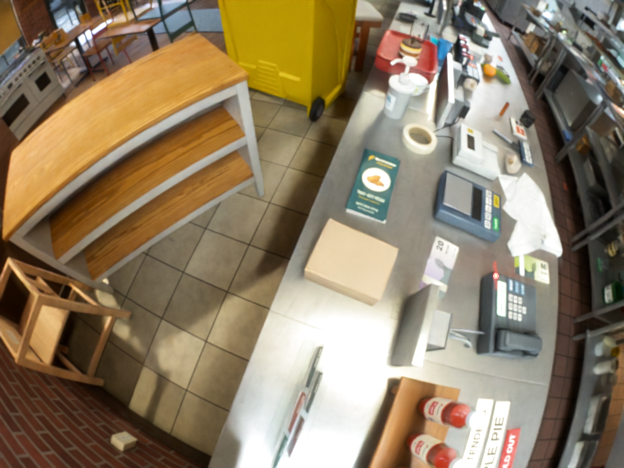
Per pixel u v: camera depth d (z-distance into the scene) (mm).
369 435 485
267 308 1487
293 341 569
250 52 1724
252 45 1656
